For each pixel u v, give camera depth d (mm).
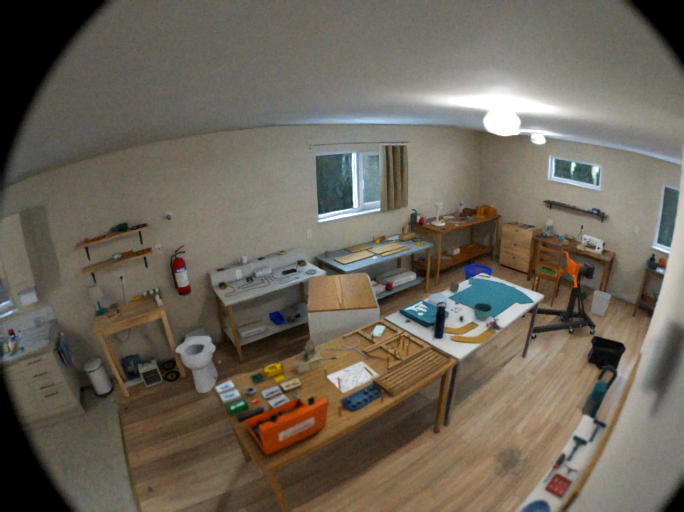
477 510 1816
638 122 991
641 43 274
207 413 2711
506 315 2817
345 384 2085
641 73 403
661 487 125
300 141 3766
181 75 596
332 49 590
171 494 1816
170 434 2395
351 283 3460
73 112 556
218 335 3803
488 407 2786
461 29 438
